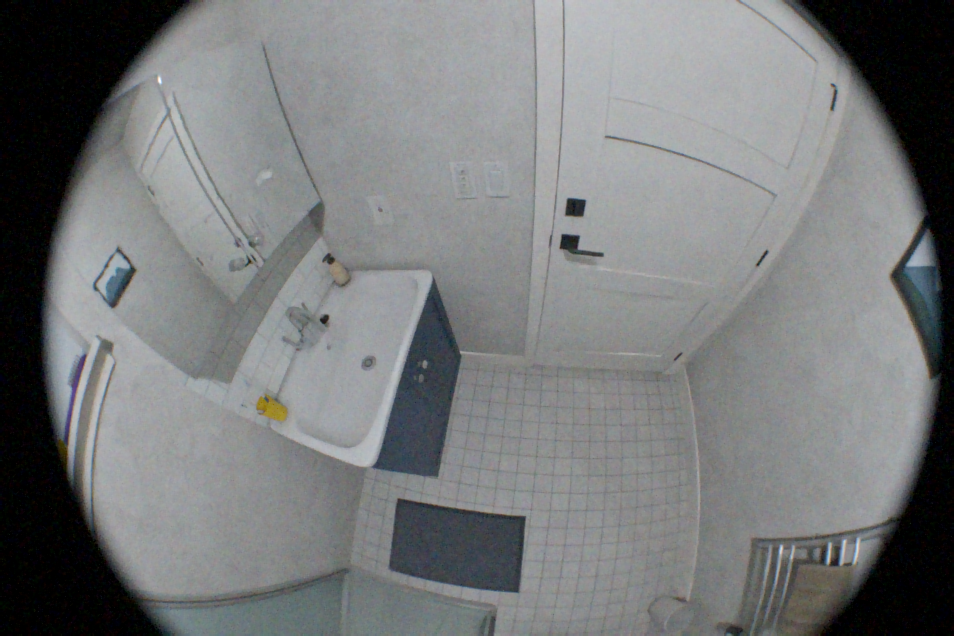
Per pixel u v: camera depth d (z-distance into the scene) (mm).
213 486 361
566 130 511
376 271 1014
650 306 1031
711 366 1122
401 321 1023
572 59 344
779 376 605
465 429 1437
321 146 563
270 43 199
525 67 383
